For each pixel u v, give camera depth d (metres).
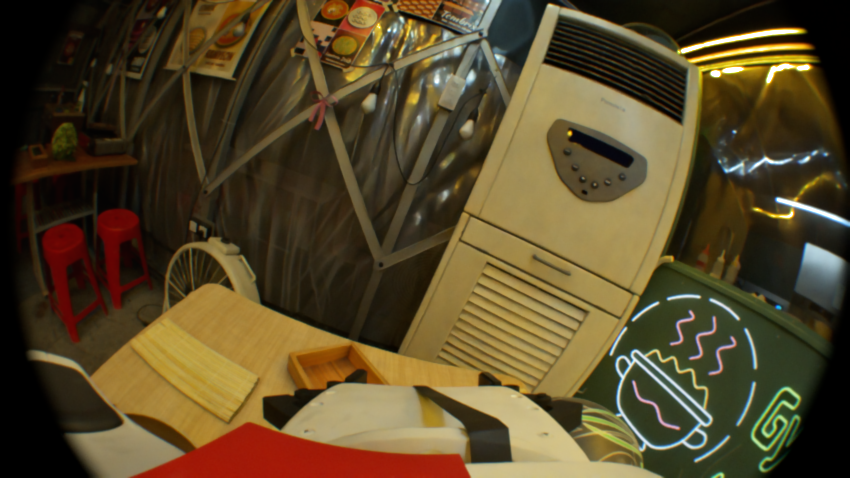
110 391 0.098
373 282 1.139
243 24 0.716
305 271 2.090
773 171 0.652
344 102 2.249
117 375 0.131
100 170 0.979
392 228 1.092
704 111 0.965
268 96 2.120
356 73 2.191
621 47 0.540
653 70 0.520
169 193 1.990
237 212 2.355
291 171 1.930
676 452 0.358
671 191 0.513
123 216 0.702
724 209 1.371
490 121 2.448
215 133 2.111
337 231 2.539
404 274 1.861
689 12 0.527
